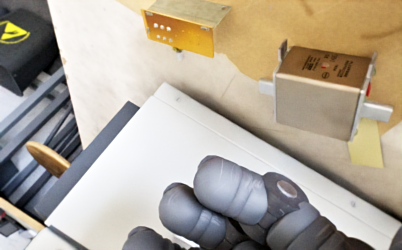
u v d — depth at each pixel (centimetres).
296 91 19.9
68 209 22.6
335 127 20.4
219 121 28.2
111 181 24.0
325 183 27.4
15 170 190.0
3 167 177.5
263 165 27.0
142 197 23.9
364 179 27.5
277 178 9.2
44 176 196.1
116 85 36.5
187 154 26.2
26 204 190.2
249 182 8.6
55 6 31.3
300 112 21.0
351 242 8.1
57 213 22.3
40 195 198.4
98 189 23.6
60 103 163.7
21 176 193.6
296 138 28.0
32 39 174.7
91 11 29.2
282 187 8.8
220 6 21.5
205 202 8.6
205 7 21.6
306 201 8.9
